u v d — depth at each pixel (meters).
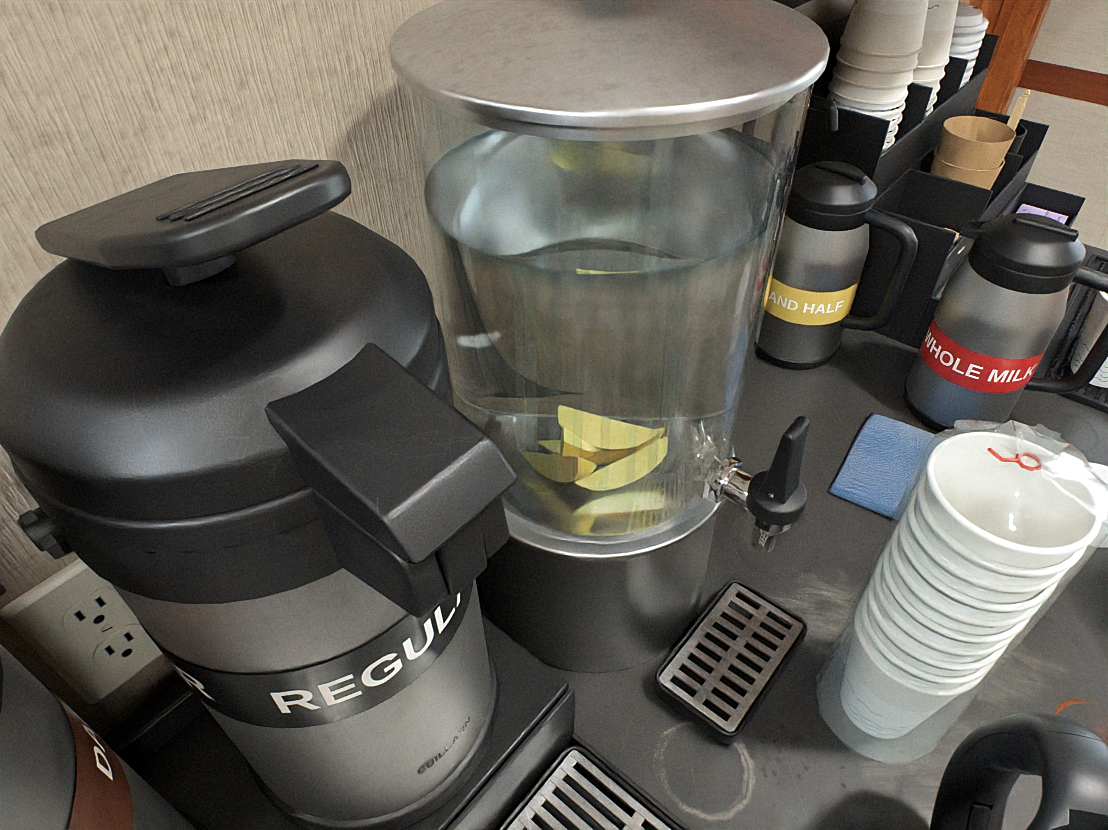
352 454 0.213
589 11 0.333
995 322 0.705
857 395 0.859
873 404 0.847
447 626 0.350
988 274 0.696
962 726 0.573
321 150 0.432
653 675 0.609
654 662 0.617
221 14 0.356
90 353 0.227
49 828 0.244
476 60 0.319
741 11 0.352
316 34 0.398
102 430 0.213
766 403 0.851
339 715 0.328
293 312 0.241
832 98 0.893
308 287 0.252
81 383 0.217
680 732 0.574
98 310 0.244
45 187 0.331
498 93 0.300
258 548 0.239
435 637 0.342
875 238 0.879
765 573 0.680
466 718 0.419
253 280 0.254
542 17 0.333
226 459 0.216
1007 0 1.786
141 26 0.332
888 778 0.545
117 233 0.196
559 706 0.494
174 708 0.466
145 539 0.229
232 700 0.314
